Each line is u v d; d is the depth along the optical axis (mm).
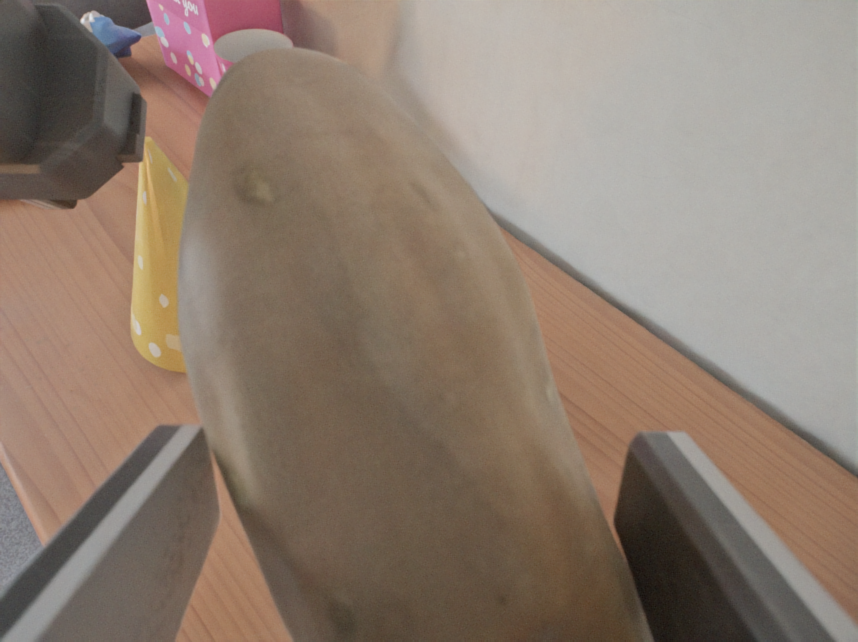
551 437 84
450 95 532
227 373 76
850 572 348
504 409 76
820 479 387
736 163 369
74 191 181
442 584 69
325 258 72
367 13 561
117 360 411
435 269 76
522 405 79
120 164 187
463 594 69
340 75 94
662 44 366
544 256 546
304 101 86
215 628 305
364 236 73
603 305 479
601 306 478
